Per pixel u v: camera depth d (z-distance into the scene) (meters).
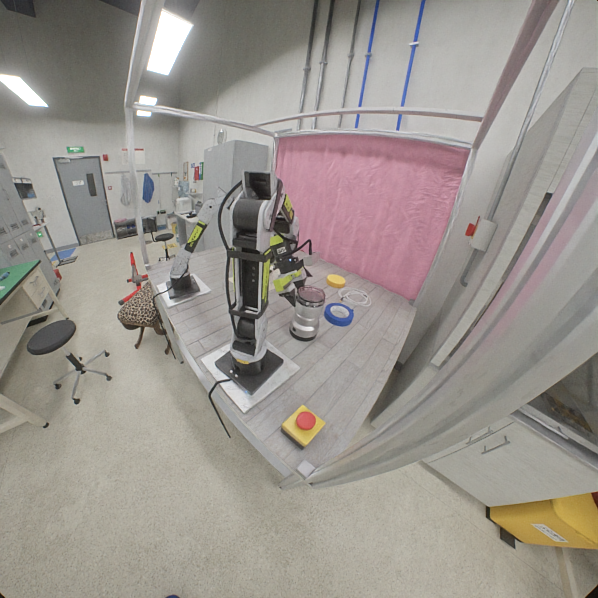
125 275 2.324
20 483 0.365
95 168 2.701
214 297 0.765
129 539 0.395
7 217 0.868
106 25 1.425
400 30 0.621
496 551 0.388
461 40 0.479
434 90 0.696
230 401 0.409
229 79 1.826
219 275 0.927
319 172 1.060
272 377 0.482
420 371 0.756
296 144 1.070
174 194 4.515
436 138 0.561
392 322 0.777
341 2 0.702
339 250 1.183
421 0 0.471
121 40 1.709
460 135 0.724
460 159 0.556
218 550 0.454
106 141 2.592
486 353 0.051
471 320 0.529
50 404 0.716
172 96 2.997
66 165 2.243
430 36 0.552
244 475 0.780
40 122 1.590
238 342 0.439
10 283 0.687
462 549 0.432
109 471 0.586
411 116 0.861
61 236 2.719
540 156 0.266
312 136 0.975
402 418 0.106
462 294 0.703
